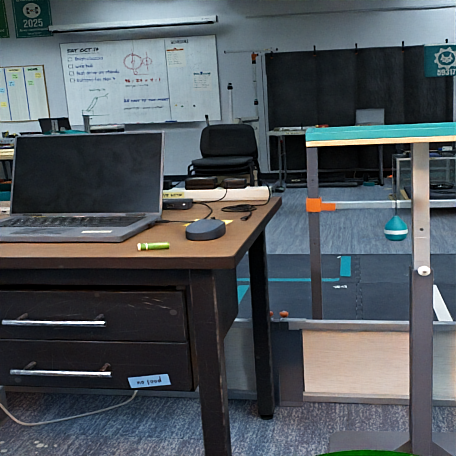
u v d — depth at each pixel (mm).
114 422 1766
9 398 1943
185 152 7921
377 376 1817
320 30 7342
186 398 1898
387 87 7130
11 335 1128
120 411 1830
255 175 5804
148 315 1078
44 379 1139
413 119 7184
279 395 1823
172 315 1072
